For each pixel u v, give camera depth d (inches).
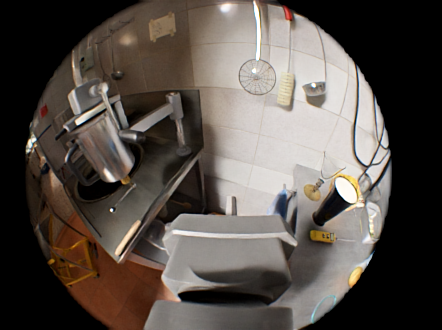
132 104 27.70
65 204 54.16
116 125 9.41
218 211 47.04
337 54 6.35
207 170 33.84
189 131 26.76
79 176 9.30
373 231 7.75
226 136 24.57
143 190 20.89
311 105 14.06
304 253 10.27
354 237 9.32
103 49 17.81
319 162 18.87
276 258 2.77
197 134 26.44
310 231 11.39
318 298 6.19
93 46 16.79
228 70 16.09
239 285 2.10
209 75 17.70
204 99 21.07
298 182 16.74
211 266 2.85
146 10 9.67
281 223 3.78
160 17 11.34
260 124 20.03
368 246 6.96
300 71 11.76
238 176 30.54
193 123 24.93
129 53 18.17
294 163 21.68
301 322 4.67
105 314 19.23
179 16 11.02
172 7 9.46
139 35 14.66
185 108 23.21
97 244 40.82
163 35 14.24
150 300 28.72
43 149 26.82
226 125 22.95
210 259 3.05
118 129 9.71
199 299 2.11
